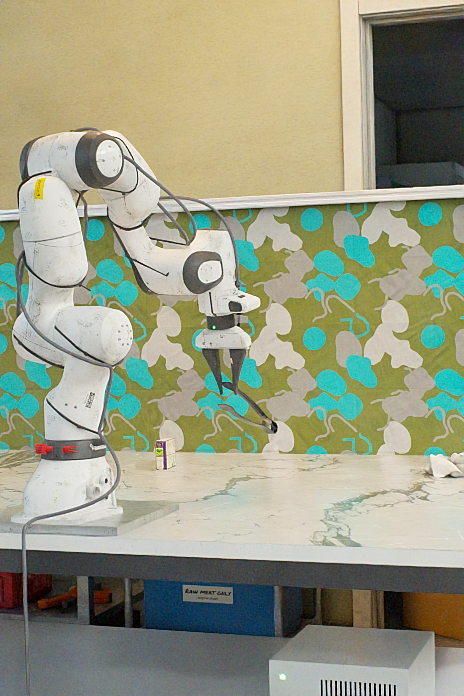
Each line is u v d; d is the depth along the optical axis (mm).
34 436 3688
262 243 3446
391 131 8633
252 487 2789
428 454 3318
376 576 2055
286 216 3422
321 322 3400
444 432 3303
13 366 3703
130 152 2413
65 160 2307
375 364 3356
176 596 3809
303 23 4090
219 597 3762
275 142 4134
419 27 6190
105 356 2307
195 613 3790
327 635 2767
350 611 4099
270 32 4128
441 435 3305
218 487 2802
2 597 3969
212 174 4211
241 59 4164
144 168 2455
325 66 4070
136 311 3572
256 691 2919
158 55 4262
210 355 2756
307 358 3416
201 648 3310
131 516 2317
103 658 3233
